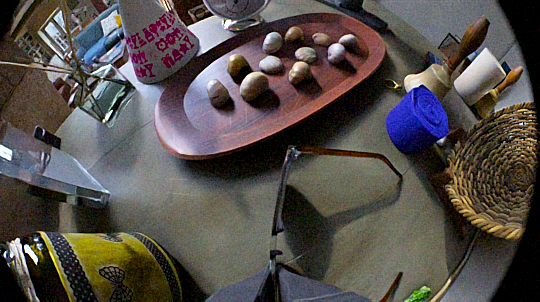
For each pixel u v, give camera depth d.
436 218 0.109
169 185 0.155
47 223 0.138
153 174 0.161
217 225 0.138
